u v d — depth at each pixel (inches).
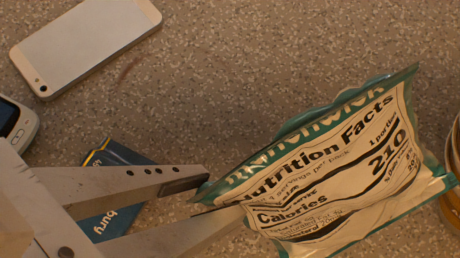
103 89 31.69
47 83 31.43
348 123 18.34
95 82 31.80
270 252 29.32
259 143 30.88
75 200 16.41
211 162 30.59
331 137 18.31
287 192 19.23
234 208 18.32
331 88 31.74
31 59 31.81
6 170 14.96
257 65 32.10
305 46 32.42
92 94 31.61
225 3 33.14
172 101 31.51
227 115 31.30
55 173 16.74
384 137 19.28
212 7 33.06
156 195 18.13
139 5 32.72
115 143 30.57
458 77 31.95
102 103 31.47
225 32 32.64
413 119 20.05
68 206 16.30
